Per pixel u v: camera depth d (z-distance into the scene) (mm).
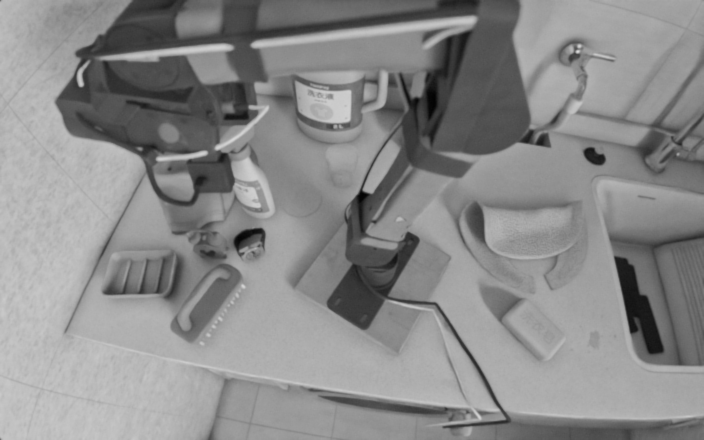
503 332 561
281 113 805
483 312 578
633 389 513
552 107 773
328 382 514
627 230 873
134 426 745
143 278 580
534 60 686
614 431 1249
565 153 775
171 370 904
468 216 658
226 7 216
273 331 550
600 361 538
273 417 1261
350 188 700
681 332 770
